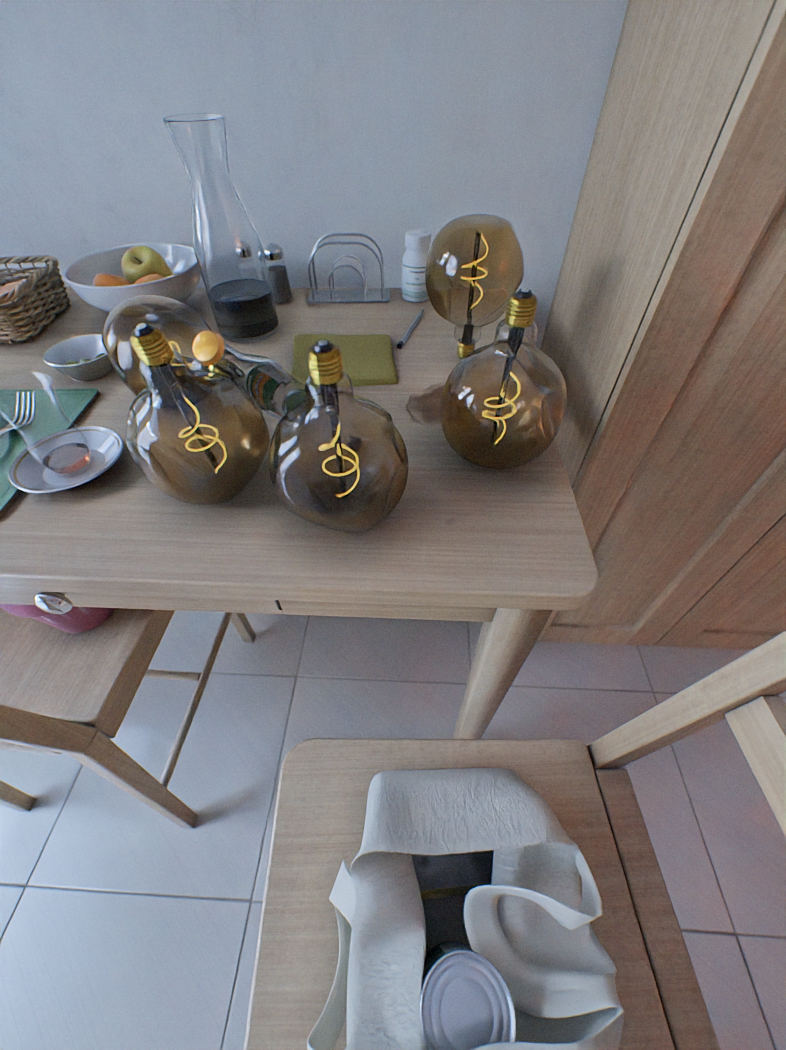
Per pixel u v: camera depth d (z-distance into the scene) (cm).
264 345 67.6
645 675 110.0
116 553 40.8
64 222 78.5
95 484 47.2
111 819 91.4
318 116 66.1
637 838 49.9
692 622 96.8
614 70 59.1
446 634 118.2
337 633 119.0
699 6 41.1
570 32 58.5
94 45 61.7
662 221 46.2
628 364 53.0
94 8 59.1
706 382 53.9
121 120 67.6
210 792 94.4
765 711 35.4
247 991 74.7
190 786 95.2
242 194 74.0
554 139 66.7
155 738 101.8
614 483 66.8
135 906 82.2
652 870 48.0
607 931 44.8
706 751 98.3
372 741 57.2
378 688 108.8
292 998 42.1
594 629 101.6
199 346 38.3
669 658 112.9
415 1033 33.2
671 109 45.2
